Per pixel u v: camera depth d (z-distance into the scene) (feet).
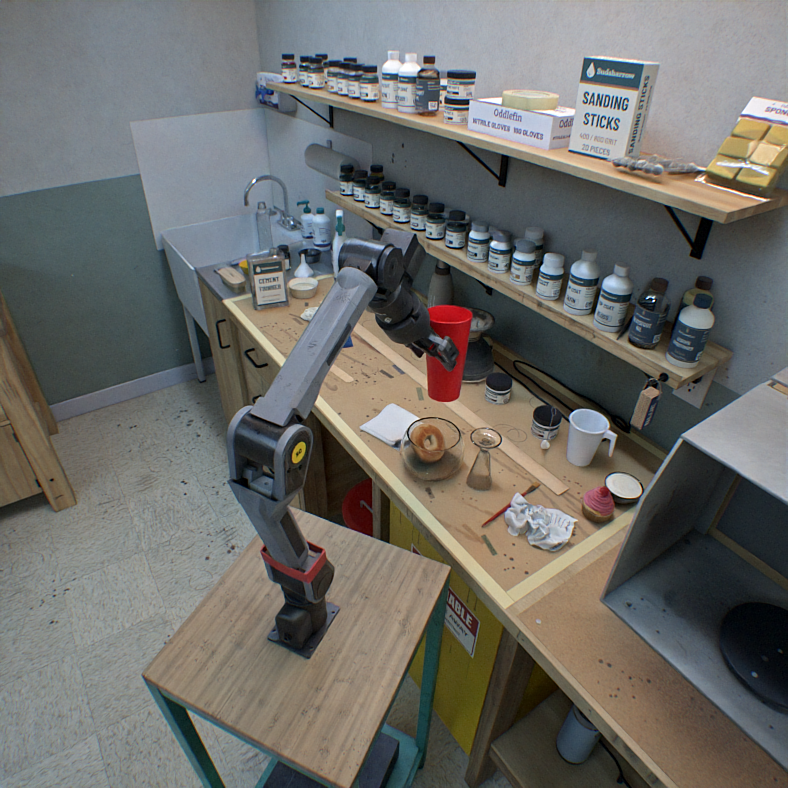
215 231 8.850
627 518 3.660
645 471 4.034
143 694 5.453
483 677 4.000
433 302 5.564
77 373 8.809
